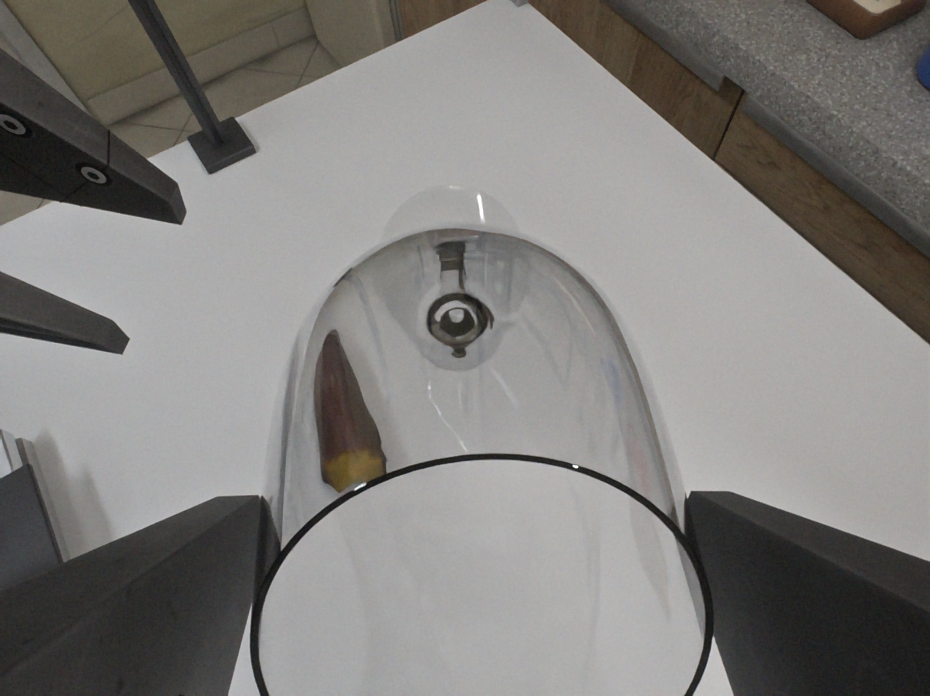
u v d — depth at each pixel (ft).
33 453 1.760
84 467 1.752
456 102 2.366
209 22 6.102
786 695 0.234
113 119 6.258
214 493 1.701
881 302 2.298
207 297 2.001
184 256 2.081
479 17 2.592
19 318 0.411
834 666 0.205
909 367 1.785
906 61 2.006
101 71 5.884
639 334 1.872
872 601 0.187
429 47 2.518
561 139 2.254
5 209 5.819
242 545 0.289
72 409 1.837
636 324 1.888
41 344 1.946
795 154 2.274
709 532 0.301
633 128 2.264
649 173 2.162
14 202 5.855
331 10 5.608
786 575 0.234
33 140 0.460
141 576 0.194
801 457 1.678
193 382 1.861
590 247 2.027
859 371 1.786
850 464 1.664
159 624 0.206
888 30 2.077
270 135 2.326
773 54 2.049
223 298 1.997
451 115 2.335
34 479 1.591
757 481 1.653
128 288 2.030
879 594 0.184
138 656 0.192
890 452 1.674
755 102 2.169
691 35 2.233
